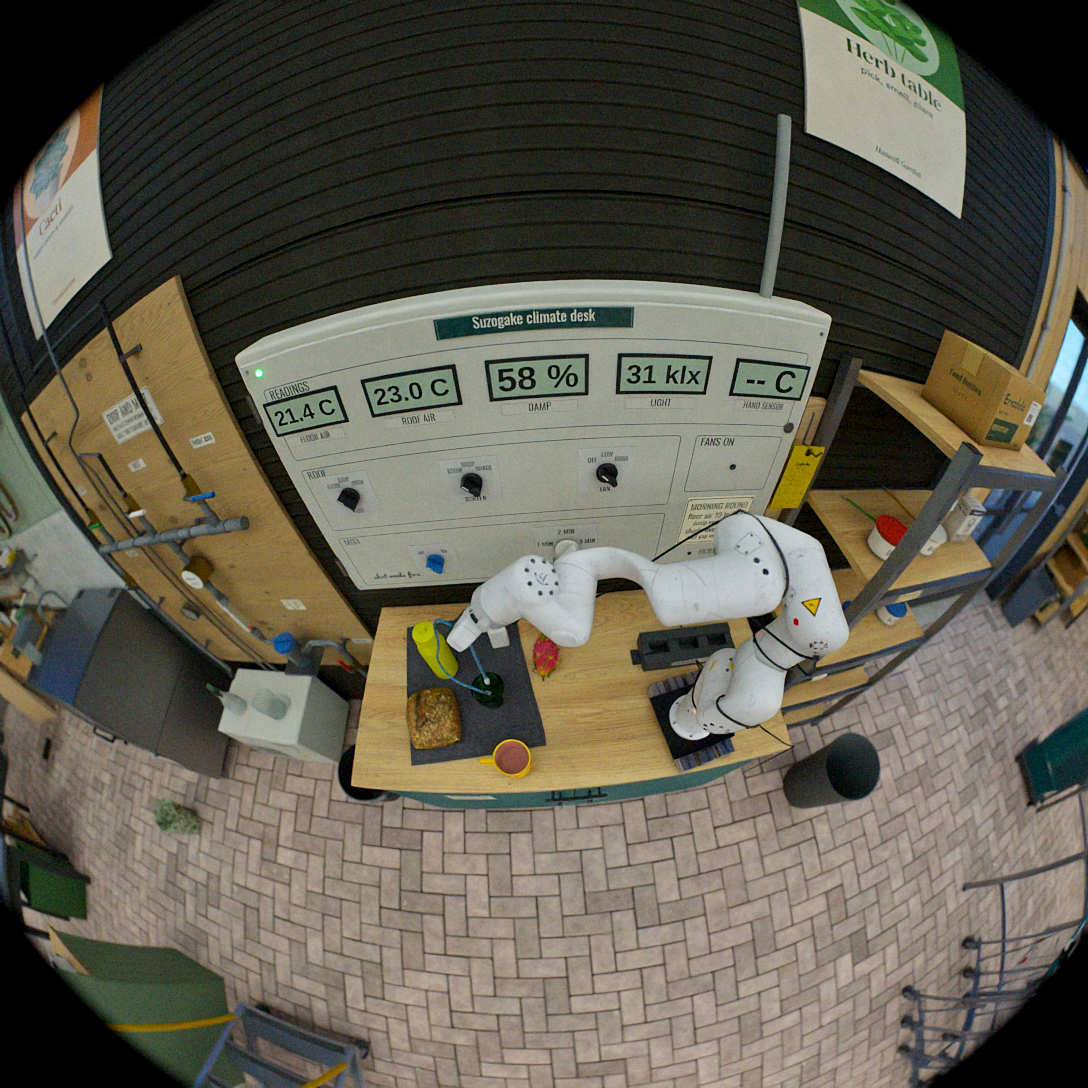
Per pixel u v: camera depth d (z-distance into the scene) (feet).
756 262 1.713
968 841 3.041
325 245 1.477
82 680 2.320
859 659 3.182
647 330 1.713
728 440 2.240
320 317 1.799
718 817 4.707
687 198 1.467
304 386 1.738
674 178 1.369
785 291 1.835
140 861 2.983
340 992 2.570
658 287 1.658
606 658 3.544
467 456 2.223
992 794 3.433
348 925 3.483
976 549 2.419
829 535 3.676
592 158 1.299
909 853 3.438
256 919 3.138
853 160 1.035
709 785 5.079
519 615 1.726
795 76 0.678
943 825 3.520
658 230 1.614
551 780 2.790
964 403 1.513
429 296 1.708
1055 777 2.252
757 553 1.397
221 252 1.286
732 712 1.854
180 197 0.871
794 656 1.682
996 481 1.343
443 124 1.079
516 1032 2.455
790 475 2.792
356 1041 1.822
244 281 1.483
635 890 4.072
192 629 4.187
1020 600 5.600
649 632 3.495
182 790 4.438
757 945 3.148
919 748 4.731
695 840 4.510
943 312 1.684
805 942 2.968
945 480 1.429
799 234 1.529
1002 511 4.440
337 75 0.672
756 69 0.717
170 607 3.751
